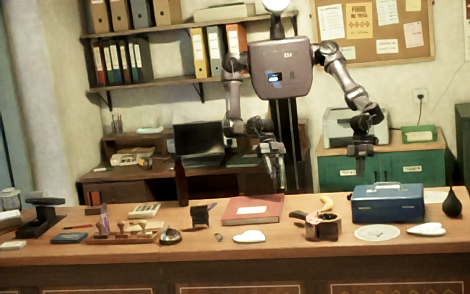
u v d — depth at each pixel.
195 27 4.745
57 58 4.426
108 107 5.009
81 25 4.802
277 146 2.886
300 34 4.610
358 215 2.561
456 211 2.494
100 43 4.683
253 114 4.800
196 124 4.595
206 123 4.584
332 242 2.408
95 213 3.061
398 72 4.535
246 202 2.890
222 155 4.638
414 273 2.357
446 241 2.299
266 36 4.658
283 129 3.549
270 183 4.246
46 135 4.427
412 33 4.448
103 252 2.581
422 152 4.121
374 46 4.516
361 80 4.596
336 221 2.462
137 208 3.026
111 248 2.613
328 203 2.750
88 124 4.808
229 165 4.283
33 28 4.279
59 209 3.217
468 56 4.417
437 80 4.498
